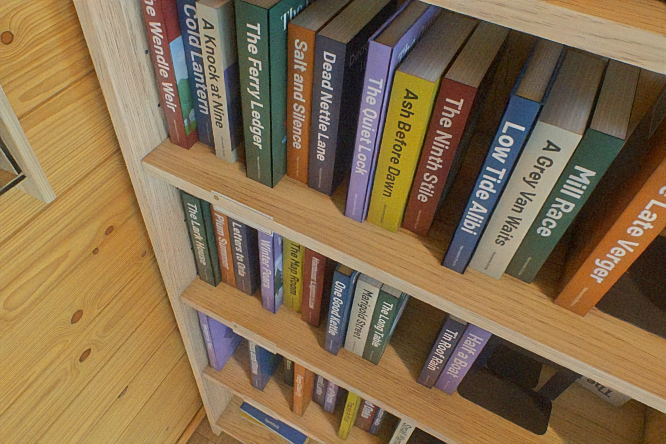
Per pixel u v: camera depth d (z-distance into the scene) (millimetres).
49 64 486
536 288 481
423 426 670
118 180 643
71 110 532
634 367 434
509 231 437
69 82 515
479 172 395
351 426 902
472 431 666
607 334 453
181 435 1209
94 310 706
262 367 895
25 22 447
